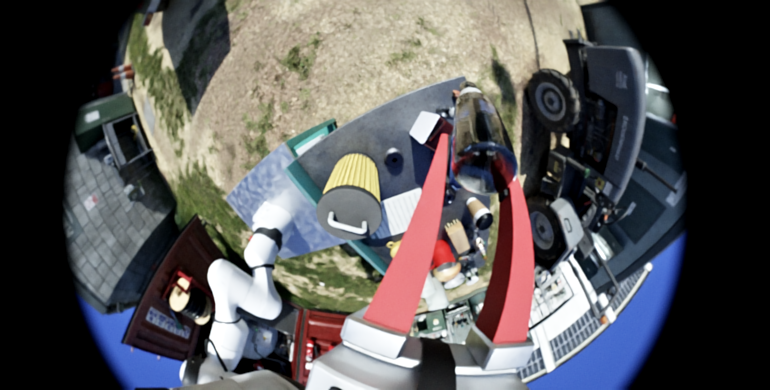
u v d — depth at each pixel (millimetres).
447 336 3282
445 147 70
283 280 2528
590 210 529
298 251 692
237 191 474
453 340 3081
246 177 443
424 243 52
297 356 2127
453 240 494
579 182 627
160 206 849
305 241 646
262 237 416
